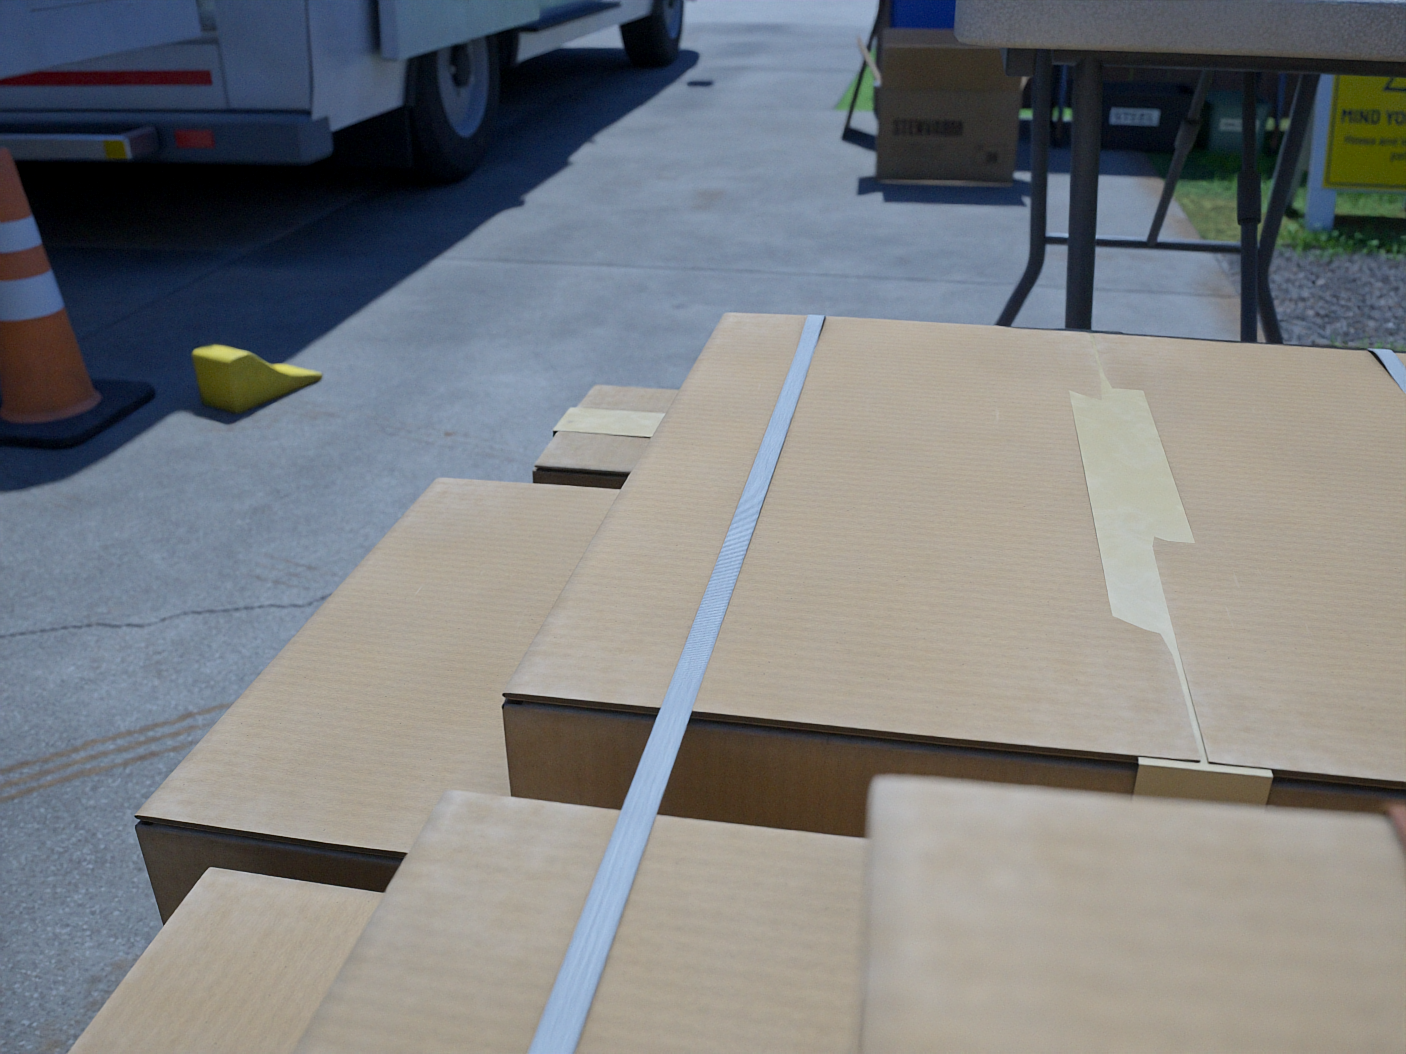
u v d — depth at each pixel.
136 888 1.115
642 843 0.419
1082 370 0.830
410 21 3.109
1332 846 0.198
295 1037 0.451
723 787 0.499
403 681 0.660
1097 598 0.563
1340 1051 0.163
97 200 3.719
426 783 0.583
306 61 2.795
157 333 2.552
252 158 2.878
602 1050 0.344
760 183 3.817
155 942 0.492
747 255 3.057
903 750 0.475
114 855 1.153
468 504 0.848
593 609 0.558
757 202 3.582
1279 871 0.194
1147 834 0.202
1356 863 0.195
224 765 0.594
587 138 4.547
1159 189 3.749
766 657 0.521
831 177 3.895
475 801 0.440
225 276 2.933
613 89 5.704
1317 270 2.949
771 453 0.709
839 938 0.381
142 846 0.568
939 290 2.784
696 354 2.404
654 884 0.403
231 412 2.153
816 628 0.542
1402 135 3.182
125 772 1.265
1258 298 1.807
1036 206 1.807
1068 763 0.466
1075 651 0.523
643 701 0.494
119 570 1.648
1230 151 4.228
